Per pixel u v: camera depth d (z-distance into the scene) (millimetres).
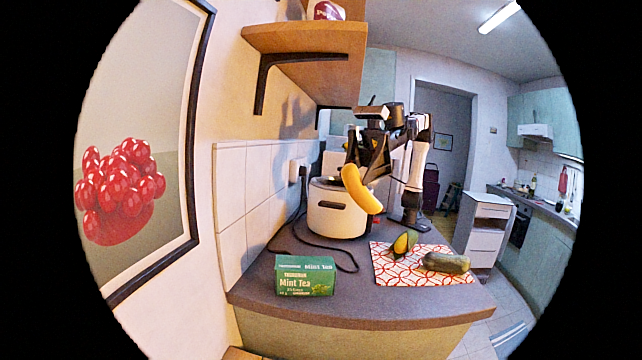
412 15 1480
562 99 908
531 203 1408
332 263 432
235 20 302
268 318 400
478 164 2348
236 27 313
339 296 416
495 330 936
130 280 139
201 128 292
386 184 953
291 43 382
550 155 1507
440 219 3660
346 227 667
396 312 365
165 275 215
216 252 358
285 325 398
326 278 405
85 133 80
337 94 884
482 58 1859
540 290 893
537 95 1431
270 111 566
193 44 216
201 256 309
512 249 1621
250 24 357
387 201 965
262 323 406
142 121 167
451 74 2216
